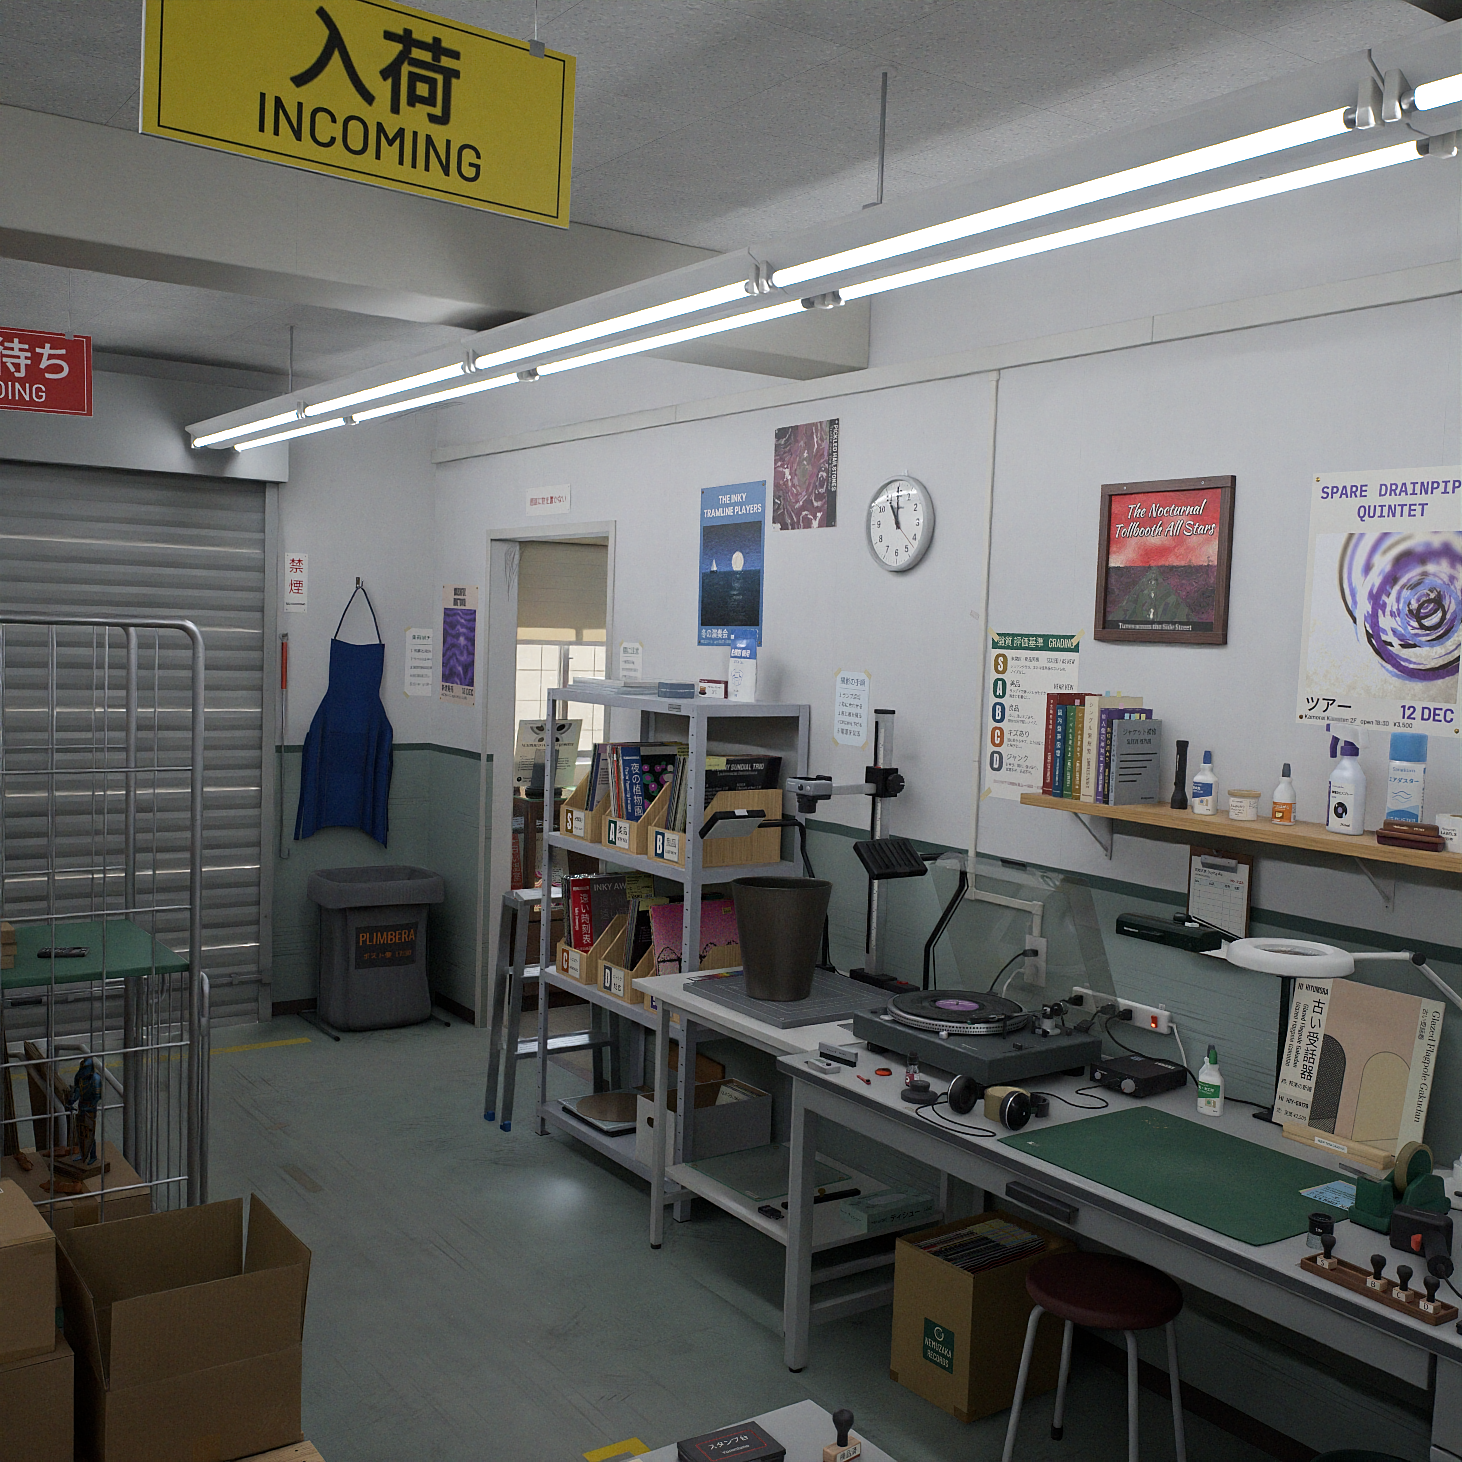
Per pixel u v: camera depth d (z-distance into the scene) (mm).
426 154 1602
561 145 1690
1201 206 2199
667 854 4467
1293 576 3180
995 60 2601
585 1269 4058
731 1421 3306
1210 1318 3372
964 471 3985
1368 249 3032
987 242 2433
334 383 4558
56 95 2948
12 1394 2630
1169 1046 3457
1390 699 3002
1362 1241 2525
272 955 6475
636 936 4662
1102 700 3363
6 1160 3565
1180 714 3422
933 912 4100
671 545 5154
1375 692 3028
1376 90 1805
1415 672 2959
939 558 4067
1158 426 3464
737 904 3953
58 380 3573
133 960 3317
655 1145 4189
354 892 6161
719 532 4915
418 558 6715
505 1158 4874
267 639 6274
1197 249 3371
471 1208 4451
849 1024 3798
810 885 4072
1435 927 2932
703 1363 3562
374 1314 3753
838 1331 3750
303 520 6409
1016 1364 3413
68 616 3100
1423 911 2952
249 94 1494
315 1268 4005
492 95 1639
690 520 5056
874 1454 1612
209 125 1475
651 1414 3324
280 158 1516
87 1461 2868
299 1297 2914
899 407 4192
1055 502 3724
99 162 3112
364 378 4392
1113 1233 2705
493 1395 3381
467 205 1633
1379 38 2450
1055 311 3718
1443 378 2907
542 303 3704
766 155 3166
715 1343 3664
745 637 4577
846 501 4385
